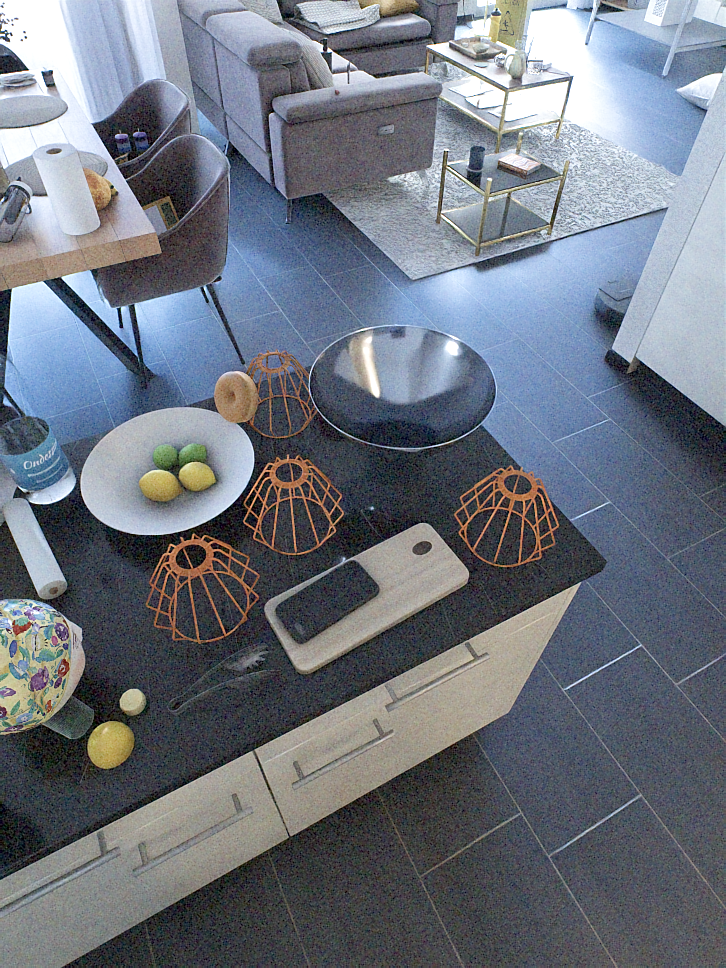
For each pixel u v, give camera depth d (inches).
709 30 213.80
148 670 34.16
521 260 130.08
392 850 59.11
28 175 87.15
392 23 186.90
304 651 34.21
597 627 74.62
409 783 63.02
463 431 38.64
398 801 61.91
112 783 30.36
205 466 41.44
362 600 35.85
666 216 88.33
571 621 75.12
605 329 114.28
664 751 65.25
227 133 156.15
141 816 33.72
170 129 101.14
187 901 56.35
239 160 161.94
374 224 138.94
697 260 86.44
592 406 100.46
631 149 168.45
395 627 35.97
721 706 68.43
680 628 74.61
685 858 58.85
